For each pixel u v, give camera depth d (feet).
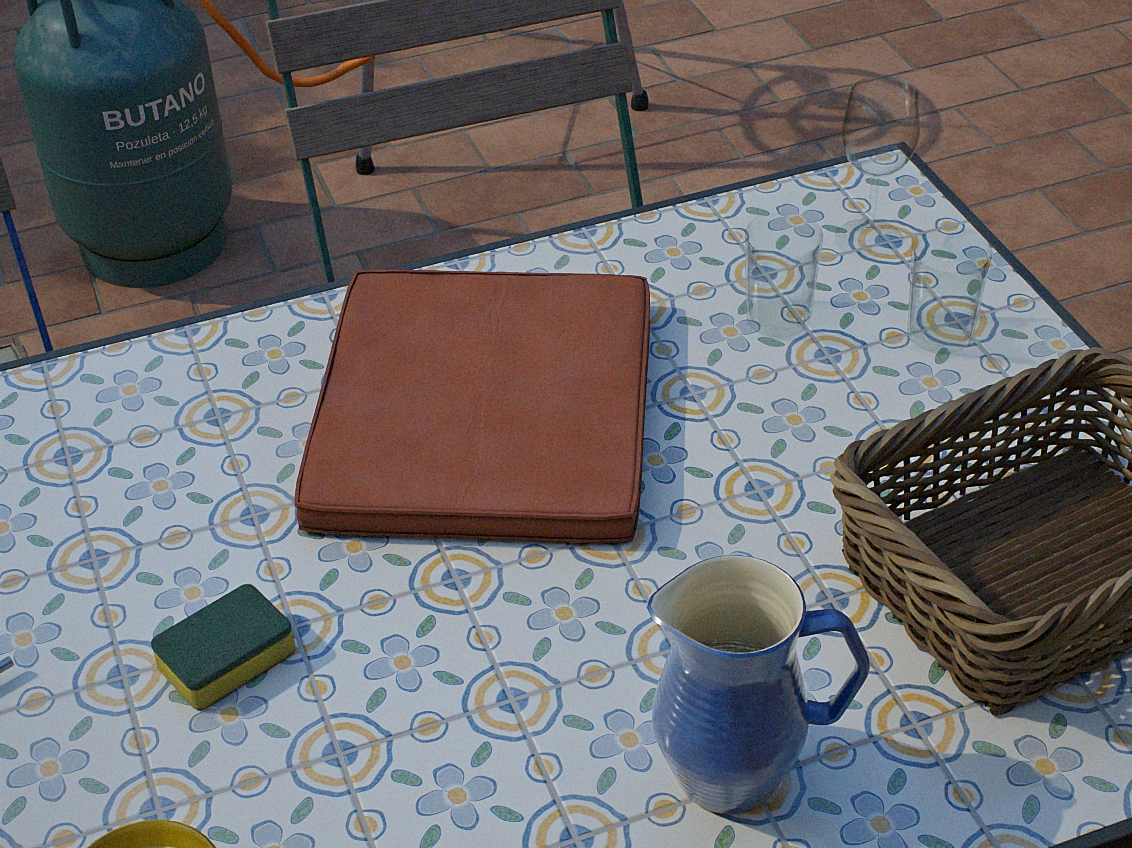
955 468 4.945
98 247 9.614
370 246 10.091
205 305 9.730
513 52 11.622
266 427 5.332
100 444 5.296
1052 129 10.777
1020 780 4.308
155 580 4.880
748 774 4.051
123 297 9.804
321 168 10.687
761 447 5.206
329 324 5.687
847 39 11.623
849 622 3.976
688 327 5.625
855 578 4.812
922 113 10.949
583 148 10.779
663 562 4.876
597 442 5.074
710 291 5.758
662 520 4.996
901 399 5.344
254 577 4.878
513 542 4.949
